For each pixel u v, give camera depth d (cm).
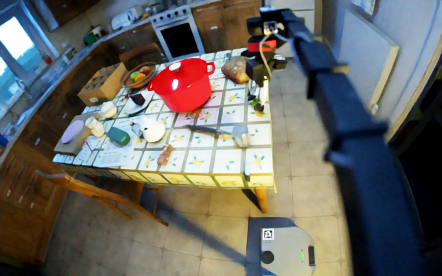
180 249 108.3
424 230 57.1
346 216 12.5
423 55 57.3
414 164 81.1
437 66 52.5
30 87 153.4
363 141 12.8
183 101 70.1
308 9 157.6
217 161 58.8
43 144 137.5
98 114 96.0
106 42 214.6
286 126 151.4
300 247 80.7
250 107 70.4
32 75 162.3
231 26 190.6
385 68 88.8
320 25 218.9
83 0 181.9
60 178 55.7
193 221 119.6
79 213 143.0
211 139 65.1
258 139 60.2
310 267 72.6
